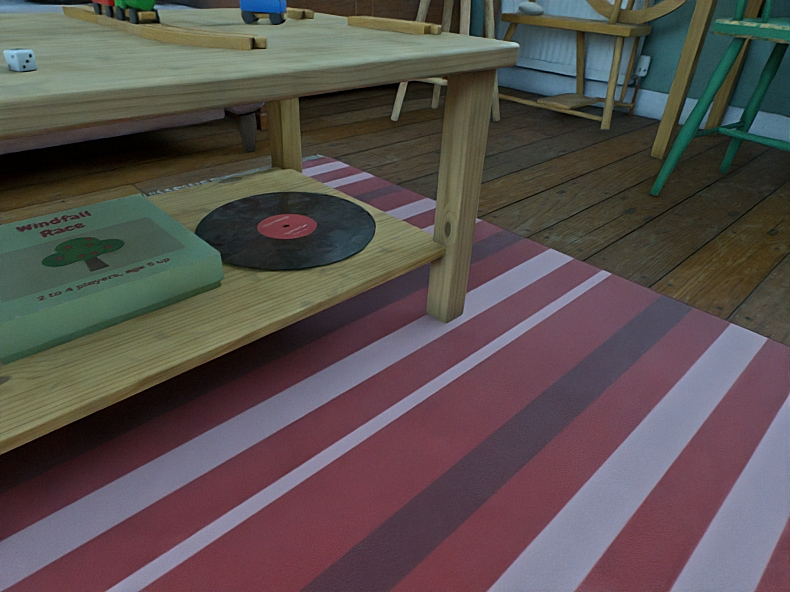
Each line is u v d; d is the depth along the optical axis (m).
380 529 0.600
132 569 0.550
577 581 0.558
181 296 0.707
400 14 2.469
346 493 0.639
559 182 1.615
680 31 2.182
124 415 0.730
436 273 0.914
